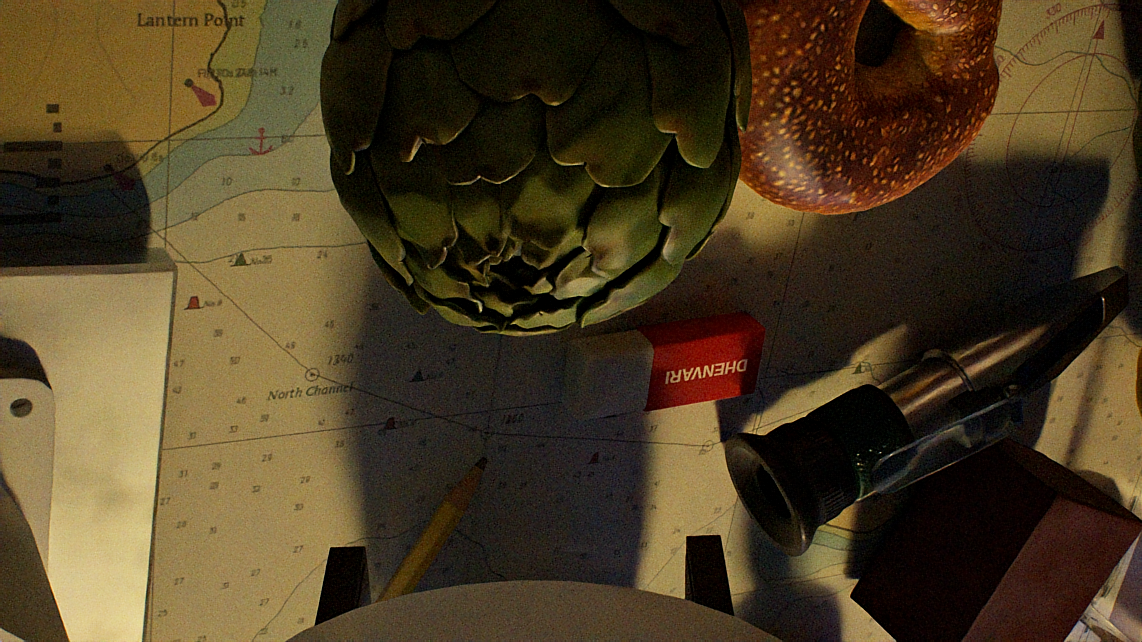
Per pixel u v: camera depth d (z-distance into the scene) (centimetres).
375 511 46.3
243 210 39.9
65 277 36.8
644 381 46.4
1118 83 51.6
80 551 40.5
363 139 31.9
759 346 47.7
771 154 42.7
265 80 38.5
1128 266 56.2
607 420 48.6
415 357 44.3
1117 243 55.3
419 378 44.7
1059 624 55.0
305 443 44.0
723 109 32.7
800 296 49.8
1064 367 52.6
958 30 44.1
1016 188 51.8
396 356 44.0
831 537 55.9
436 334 44.3
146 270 37.7
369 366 43.8
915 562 55.3
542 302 33.5
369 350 43.5
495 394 46.2
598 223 31.6
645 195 31.7
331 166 33.9
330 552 19.1
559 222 31.4
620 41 31.3
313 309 42.1
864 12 42.0
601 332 46.9
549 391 47.1
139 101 37.3
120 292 37.6
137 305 38.0
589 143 30.8
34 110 36.3
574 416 46.0
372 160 32.2
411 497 46.6
